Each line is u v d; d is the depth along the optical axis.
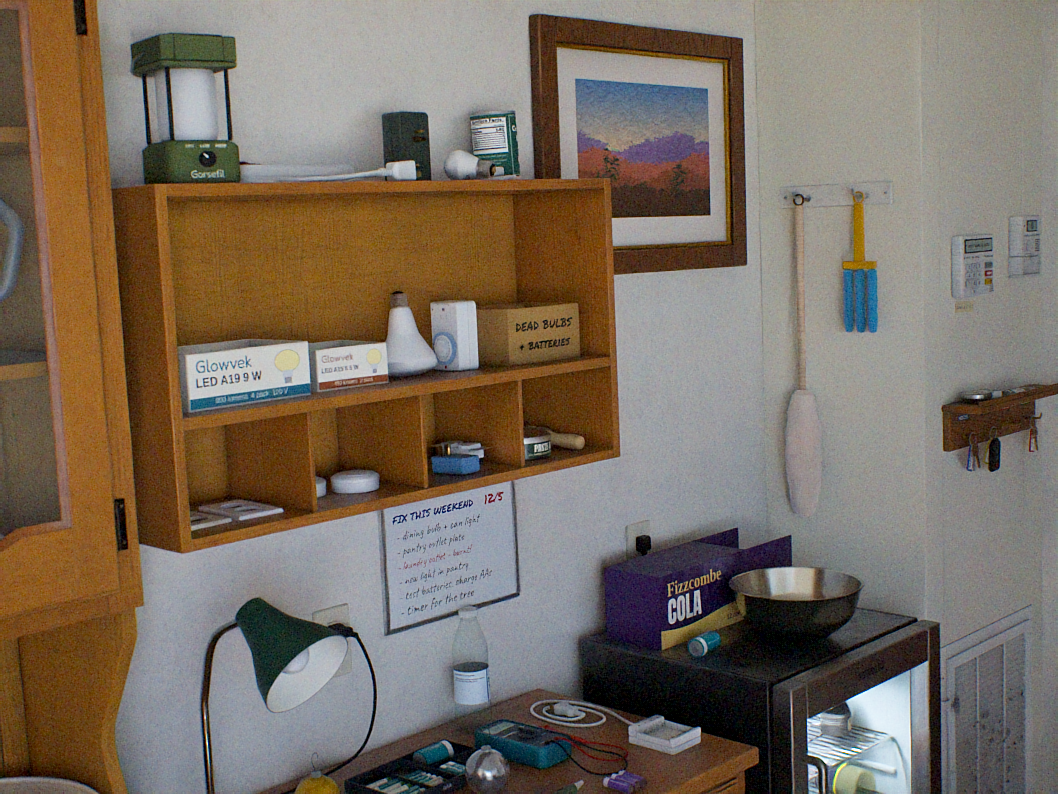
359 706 2.323
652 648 2.540
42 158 1.539
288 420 1.978
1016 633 3.133
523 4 2.504
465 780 2.161
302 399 1.947
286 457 1.992
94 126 1.602
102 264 1.618
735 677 2.370
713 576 2.622
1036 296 3.143
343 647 1.884
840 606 2.488
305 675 1.904
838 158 2.886
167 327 1.772
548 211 2.429
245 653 2.159
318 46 2.195
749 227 3.013
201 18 2.046
